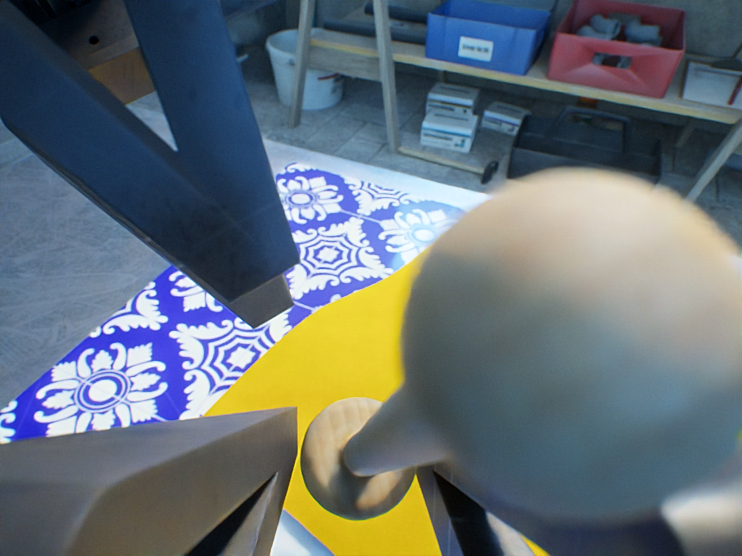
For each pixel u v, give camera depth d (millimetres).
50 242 374
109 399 272
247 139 62
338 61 1691
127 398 273
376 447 51
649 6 1596
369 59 1641
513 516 58
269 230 65
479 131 1871
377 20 1511
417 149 1767
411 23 1814
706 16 1711
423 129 1757
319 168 453
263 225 65
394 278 340
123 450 51
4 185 429
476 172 1641
